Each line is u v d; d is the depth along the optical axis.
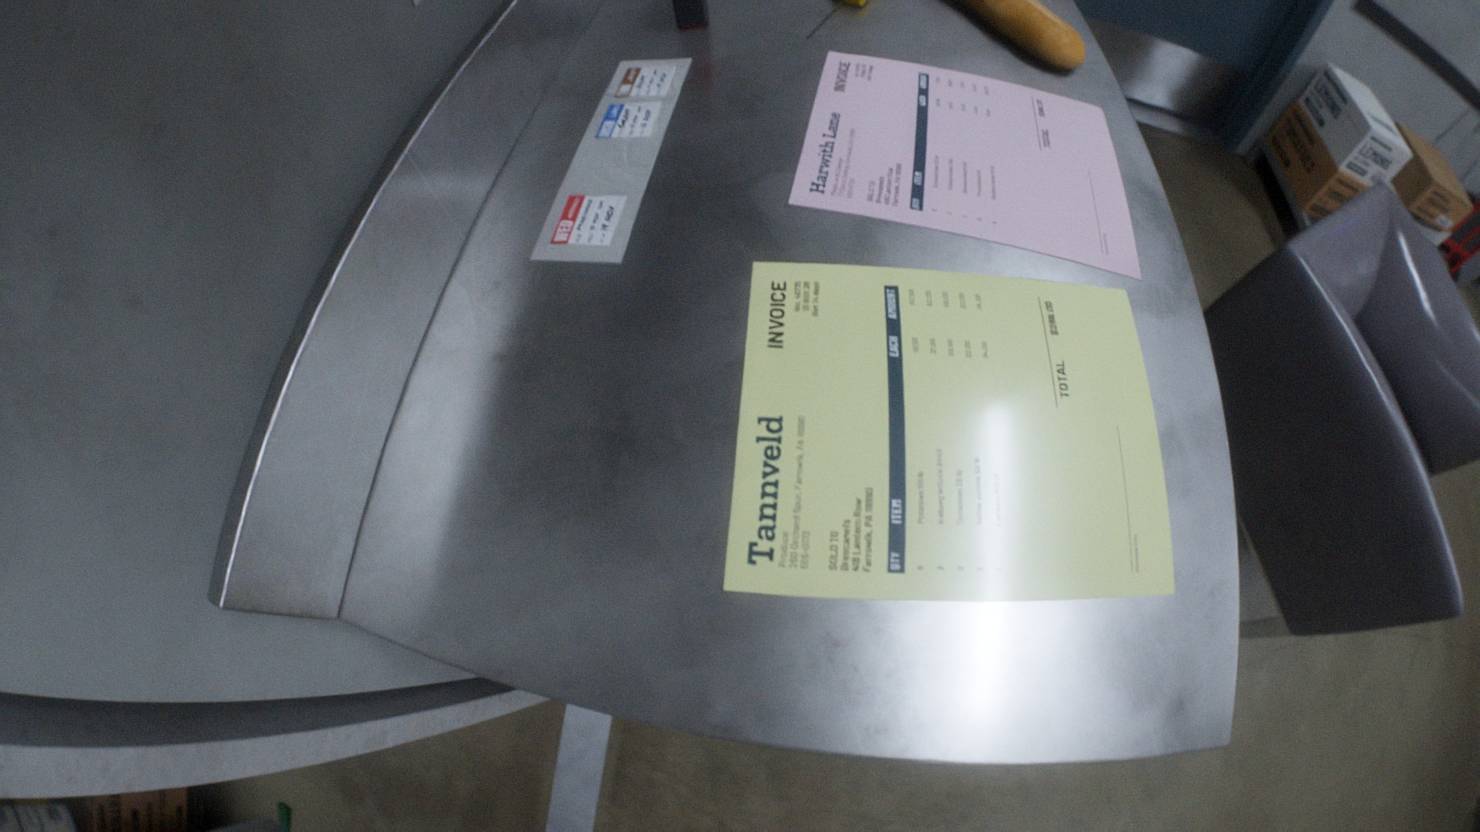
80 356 0.131
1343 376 0.482
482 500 0.315
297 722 0.277
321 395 0.275
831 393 0.318
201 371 0.204
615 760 1.011
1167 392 0.295
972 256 0.347
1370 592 0.463
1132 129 0.388
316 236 0.271
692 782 0.982
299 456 0.260
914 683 0.253
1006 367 0.313
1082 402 0.299
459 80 0.344
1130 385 0.299
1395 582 0.410
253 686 0.231
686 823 0.947
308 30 0.217
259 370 0.244
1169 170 1.472
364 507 0.319
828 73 0.434
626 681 0.268
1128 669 0.237
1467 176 0.792
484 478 0.320
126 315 0.154
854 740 0.245
